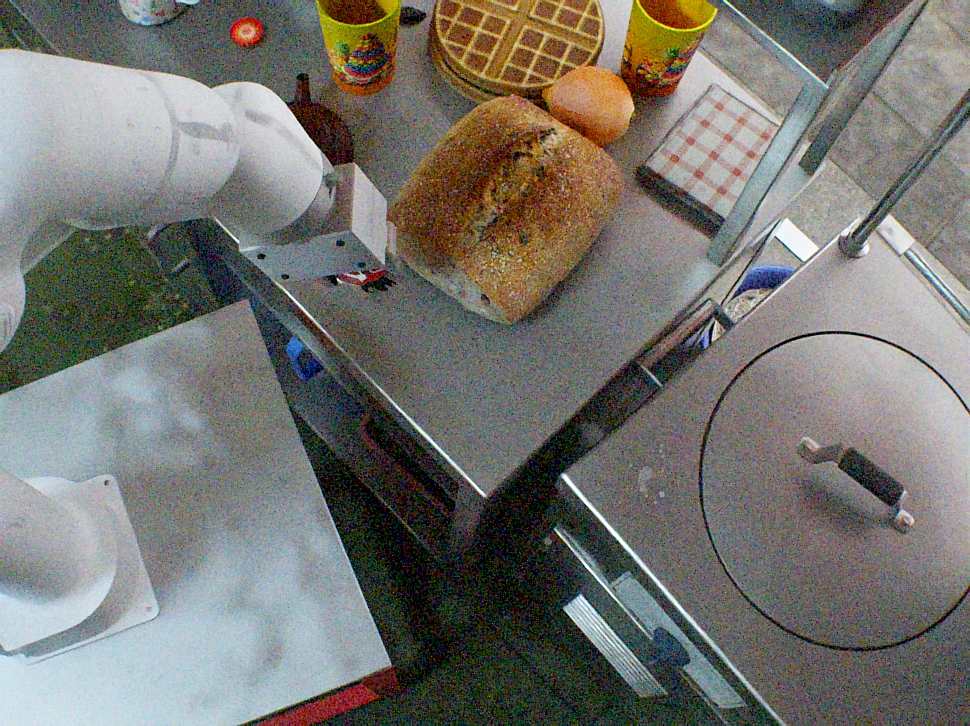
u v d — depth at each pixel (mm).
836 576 915
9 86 417
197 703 815
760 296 1748
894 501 899
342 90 1047
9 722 796
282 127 639
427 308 976
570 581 1183
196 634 833
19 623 753
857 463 907
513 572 1475
